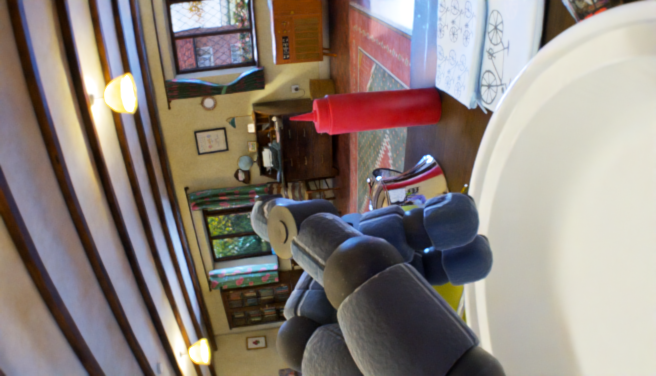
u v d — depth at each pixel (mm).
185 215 5977
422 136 649
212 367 6297
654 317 202
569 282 281
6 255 1646
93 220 2788
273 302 6980
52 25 2294
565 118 220
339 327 114
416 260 148
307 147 5262
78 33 2726
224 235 6620
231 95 5242
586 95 196
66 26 2423
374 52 3332
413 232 136
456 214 129
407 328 92
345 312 103
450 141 553
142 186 4193
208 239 6550
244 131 5523
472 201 136
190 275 6088
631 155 214
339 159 5416
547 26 326
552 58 192
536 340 291
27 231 1774
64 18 2394
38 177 2052
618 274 232
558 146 242
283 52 4630
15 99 1849
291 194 6155
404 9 2578
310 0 4395
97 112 3070
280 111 5056
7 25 1758
